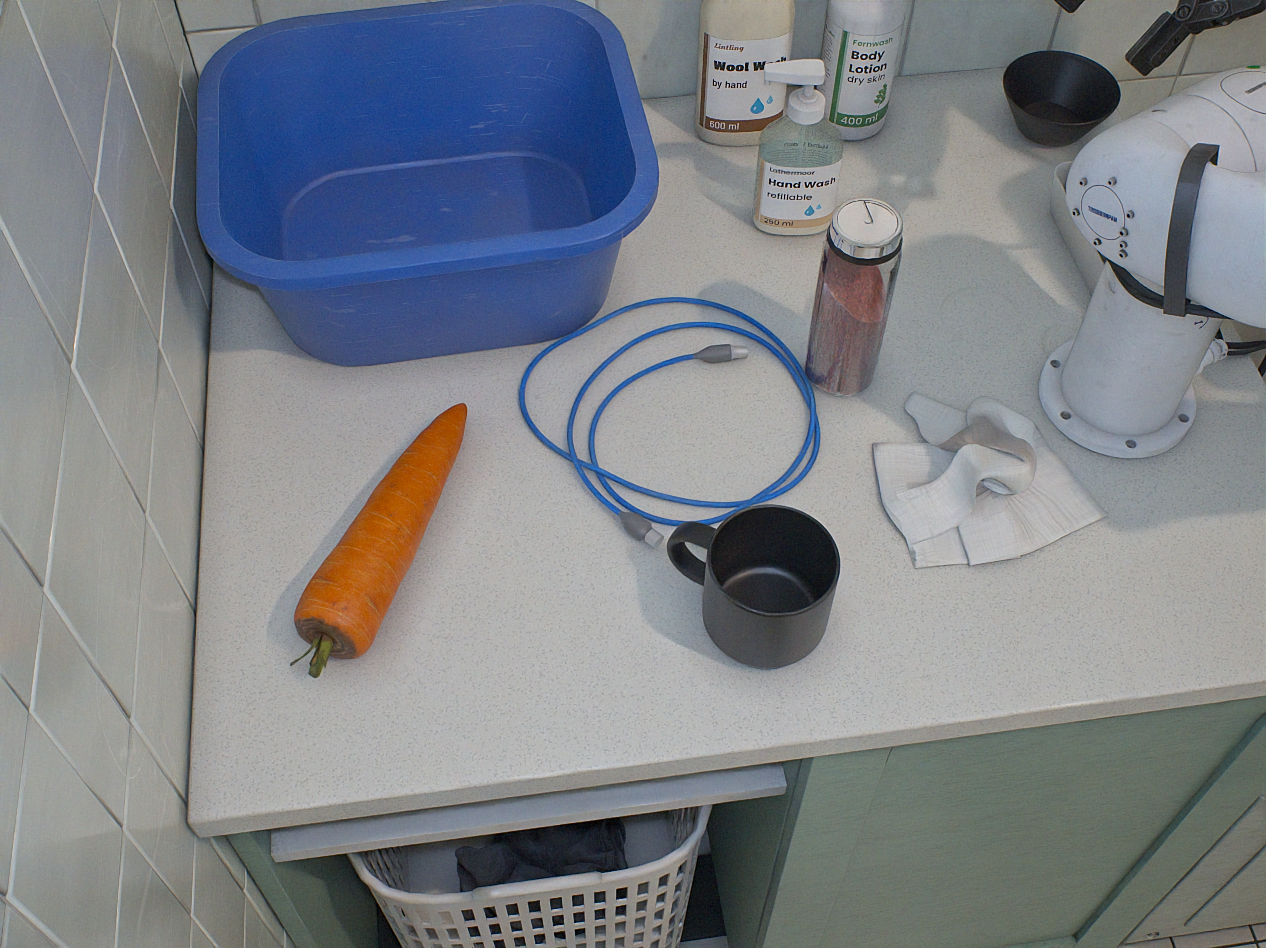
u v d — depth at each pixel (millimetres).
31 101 775
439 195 1270
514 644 998
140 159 1014
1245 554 1044
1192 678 983
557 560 1041
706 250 1234
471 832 1114
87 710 753
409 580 1030
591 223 1040
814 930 1363
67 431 774
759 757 964
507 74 1246
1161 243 846
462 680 981
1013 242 1240
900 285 1209
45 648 699
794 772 1088
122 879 779
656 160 1082
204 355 1160
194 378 1112
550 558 1042
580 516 1064
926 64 1374
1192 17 926
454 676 983
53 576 723
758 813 1301
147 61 1072
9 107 737
